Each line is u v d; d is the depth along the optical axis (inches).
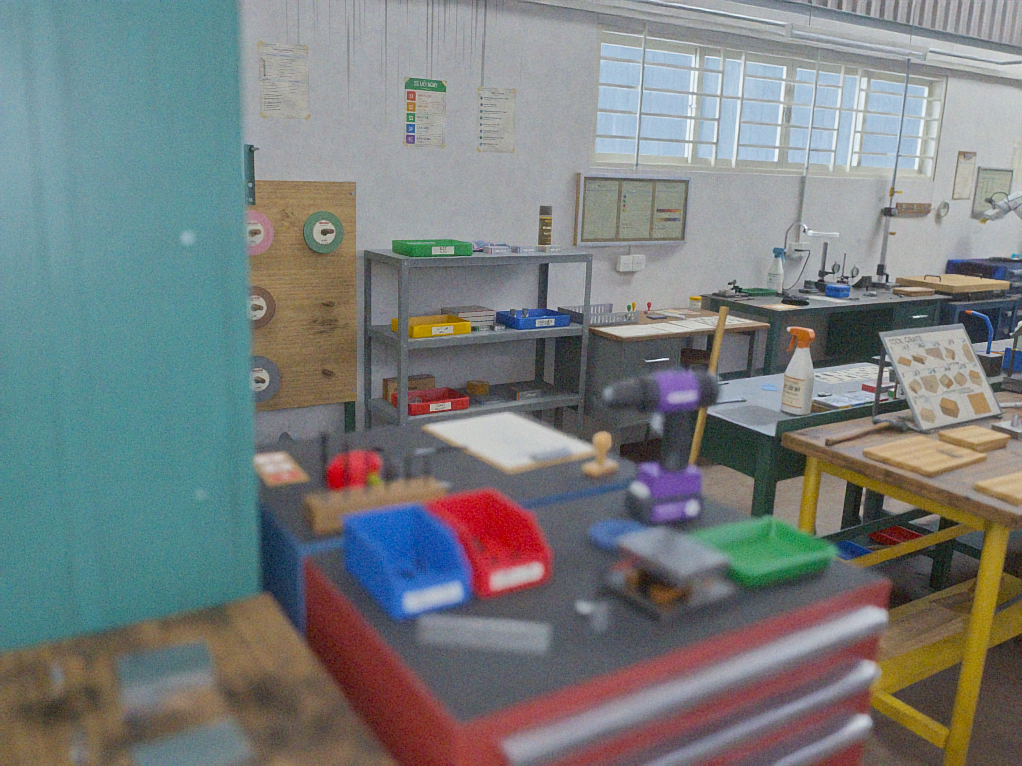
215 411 46.30
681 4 179.95
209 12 41.86
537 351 182.36
